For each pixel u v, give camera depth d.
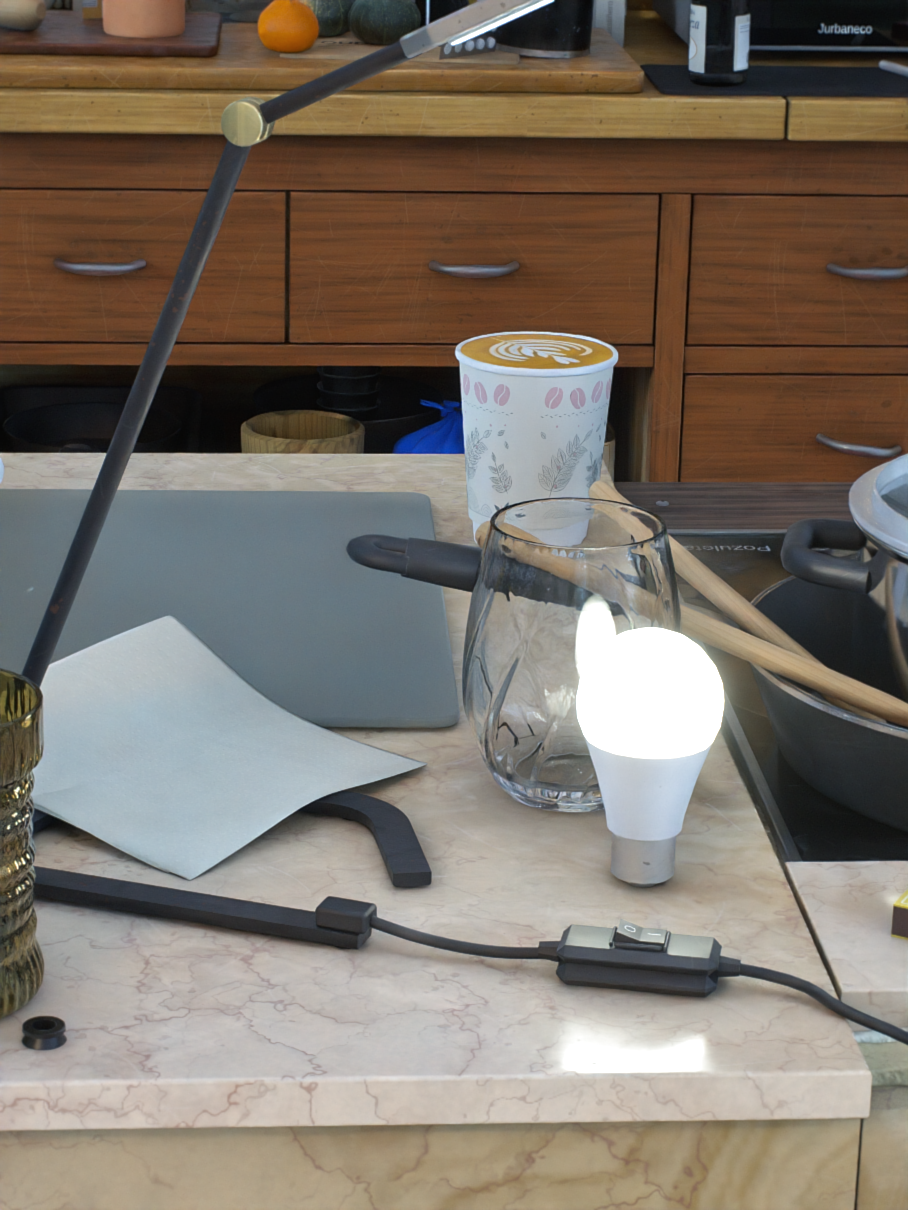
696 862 1.303
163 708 1.408
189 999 1.168
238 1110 1.110
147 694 1.413
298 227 3.077
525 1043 1.139
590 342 1.726
